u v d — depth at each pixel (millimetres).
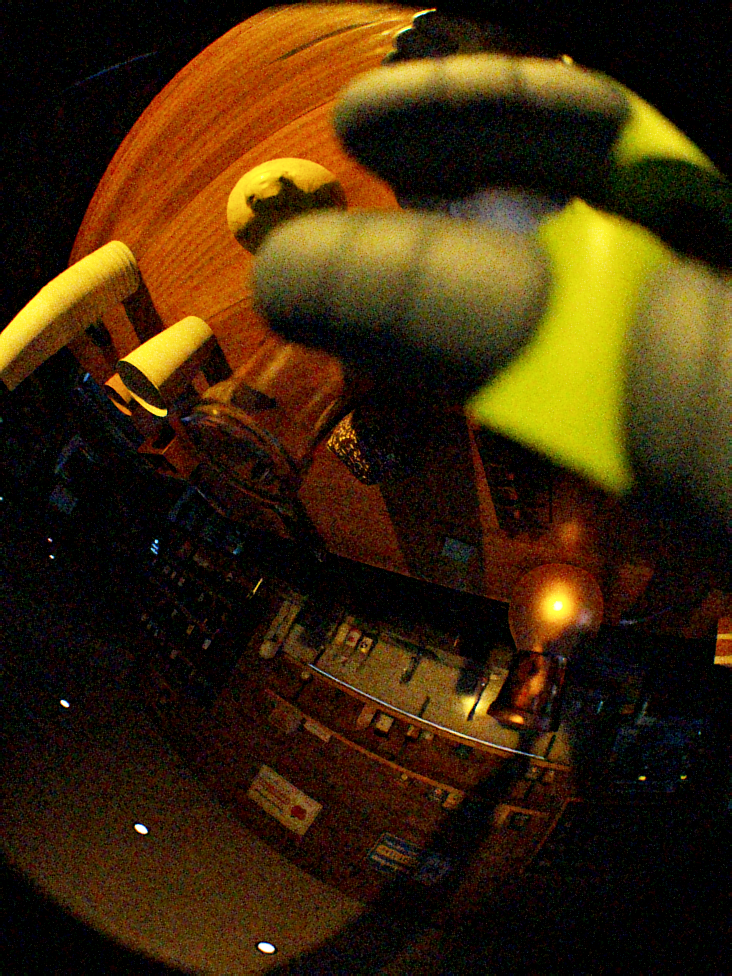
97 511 5518
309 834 1372
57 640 2189
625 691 850
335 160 104
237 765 1905
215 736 2139
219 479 684
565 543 295
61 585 3026
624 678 904
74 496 4998
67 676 1924
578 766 1075
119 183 123
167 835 930
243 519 889
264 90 56
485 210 101
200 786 1776
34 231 954
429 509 379
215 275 213
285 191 83
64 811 518
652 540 211
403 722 1791
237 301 233
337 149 96
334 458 385
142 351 230
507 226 104
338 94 59
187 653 2576
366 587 1853
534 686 260
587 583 283
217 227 167
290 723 1874
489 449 242
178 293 246
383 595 1767
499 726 1508
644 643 939
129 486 4846
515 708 255
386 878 972
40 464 4227
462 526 374
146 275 233
